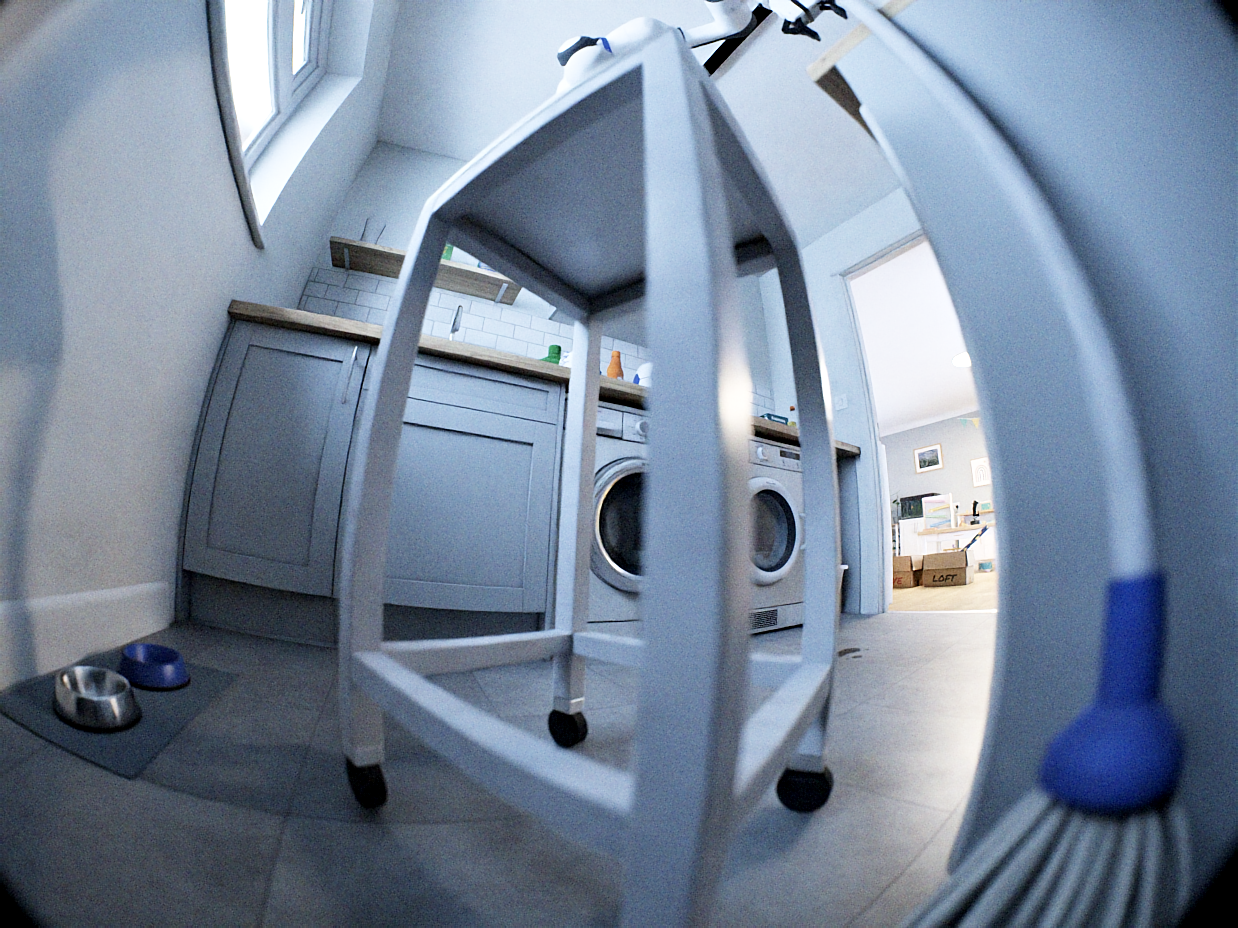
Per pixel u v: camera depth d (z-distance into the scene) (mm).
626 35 737
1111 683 61
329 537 935
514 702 768
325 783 332
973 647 882
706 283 194
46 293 205
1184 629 59
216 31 292
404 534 1040
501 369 1272
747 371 2679
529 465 1253
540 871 265
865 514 1992
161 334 560
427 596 1023
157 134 320
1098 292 132
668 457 185
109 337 386
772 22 1144
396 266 1638
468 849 284
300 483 932
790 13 552
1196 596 58
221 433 834
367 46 1014
